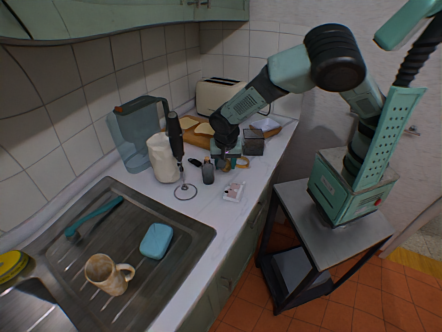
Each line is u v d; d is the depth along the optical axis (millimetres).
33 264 445
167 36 835
